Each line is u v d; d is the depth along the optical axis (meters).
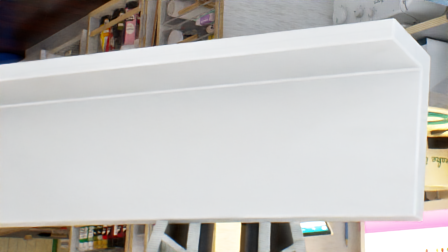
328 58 0.130
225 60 0.135
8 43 4.186
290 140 0.134
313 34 0.127
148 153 0.145
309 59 0.131
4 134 0.162
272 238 0.150
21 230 3.745
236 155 0.137
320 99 0.134
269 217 0.131
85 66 0.146
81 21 3.808
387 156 0.126
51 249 4.601
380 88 0.130
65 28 3.938
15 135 0.161
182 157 0.142
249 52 0.131
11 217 0.153
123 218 0.142
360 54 0.127
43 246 4.689
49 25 3.916
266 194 0.132
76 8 3.691
